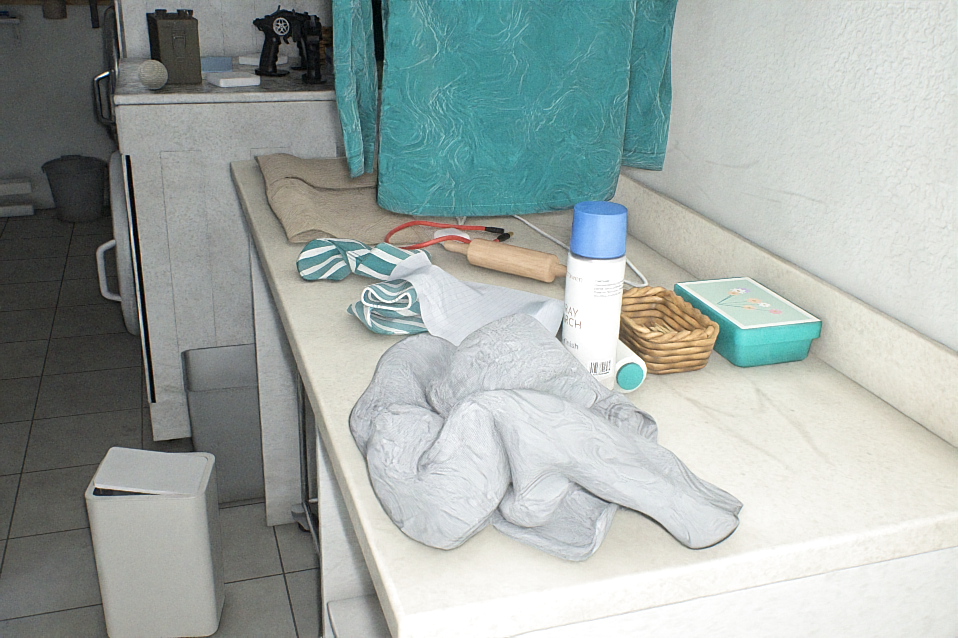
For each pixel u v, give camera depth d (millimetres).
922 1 979
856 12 1072
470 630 724
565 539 786
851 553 829
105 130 4740
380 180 1291
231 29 2980
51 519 2344
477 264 1425
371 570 793
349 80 1226
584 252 943
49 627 1990
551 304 1233
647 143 1383
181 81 2471
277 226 1591
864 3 1059
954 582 893
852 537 823
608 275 947
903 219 1032
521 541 791
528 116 1325
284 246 1496
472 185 1342
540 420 764
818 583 833
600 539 758
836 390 1086
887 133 1043
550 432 757
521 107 1318
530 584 746
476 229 1597
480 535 804
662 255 1514
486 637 732
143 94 2314
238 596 2103
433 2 1249
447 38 1272
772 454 947
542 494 767
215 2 2938
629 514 841
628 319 1120
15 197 4725
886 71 1036
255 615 2047
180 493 1845
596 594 751
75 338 3343
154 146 2360
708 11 1356
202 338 2580
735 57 1303
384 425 797
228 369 2554
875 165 1065
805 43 1160
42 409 2859
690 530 755
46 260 4078
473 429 756
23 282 3828
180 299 2521
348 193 1777
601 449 774
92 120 4704
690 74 1416
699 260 1408
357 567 1380
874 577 853
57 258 4106
